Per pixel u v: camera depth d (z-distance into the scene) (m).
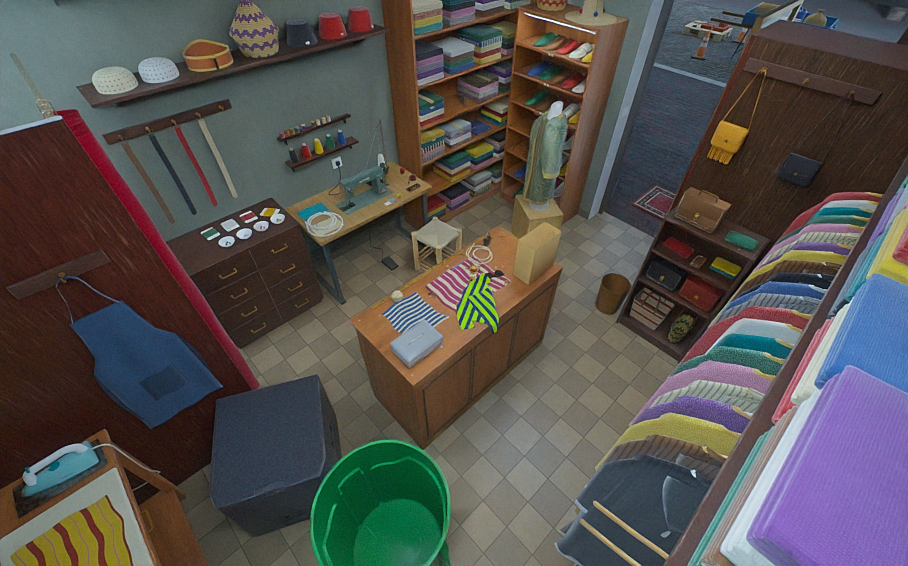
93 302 1.734
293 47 2.613
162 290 1.910
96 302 1.742
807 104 2.173
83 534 1.702
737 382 1.347
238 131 2.851
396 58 3.258
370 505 2.495
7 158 1.330
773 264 1.824
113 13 2.128
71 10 2.022
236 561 2.383
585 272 4.020
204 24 2.410
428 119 3.569
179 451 2.512
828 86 2.068
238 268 2.907
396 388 2.509
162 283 1.893
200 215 2.976
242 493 2.093
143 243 1.746
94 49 2.150
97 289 1.718
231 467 2.179
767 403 0.897
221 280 2.865
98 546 1.674
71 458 1.843
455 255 2.871
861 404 0.594
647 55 3.487
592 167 4.199
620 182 5.096
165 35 2.315
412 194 3.567
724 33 8.740
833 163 2.216
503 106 4.228
